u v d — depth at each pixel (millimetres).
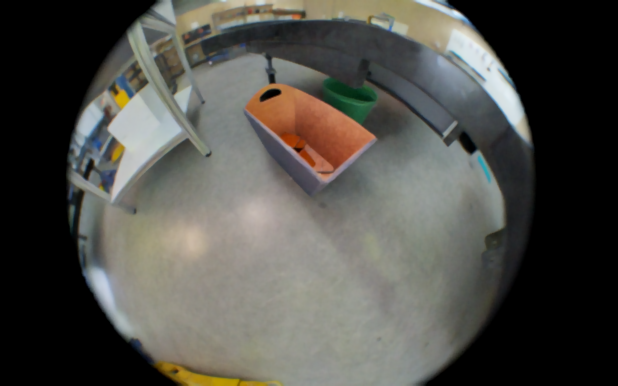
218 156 622
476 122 78
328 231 474
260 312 331
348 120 384
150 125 407
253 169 586
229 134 693
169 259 375
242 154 624
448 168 635
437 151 702
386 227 475
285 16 2351
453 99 102
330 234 469
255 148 640
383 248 438
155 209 475
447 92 105
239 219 486
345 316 325
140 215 445
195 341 193
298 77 1076
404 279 370
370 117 790
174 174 575
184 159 620
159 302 247
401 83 350
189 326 234
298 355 236
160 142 385
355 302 350
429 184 568
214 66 1797
